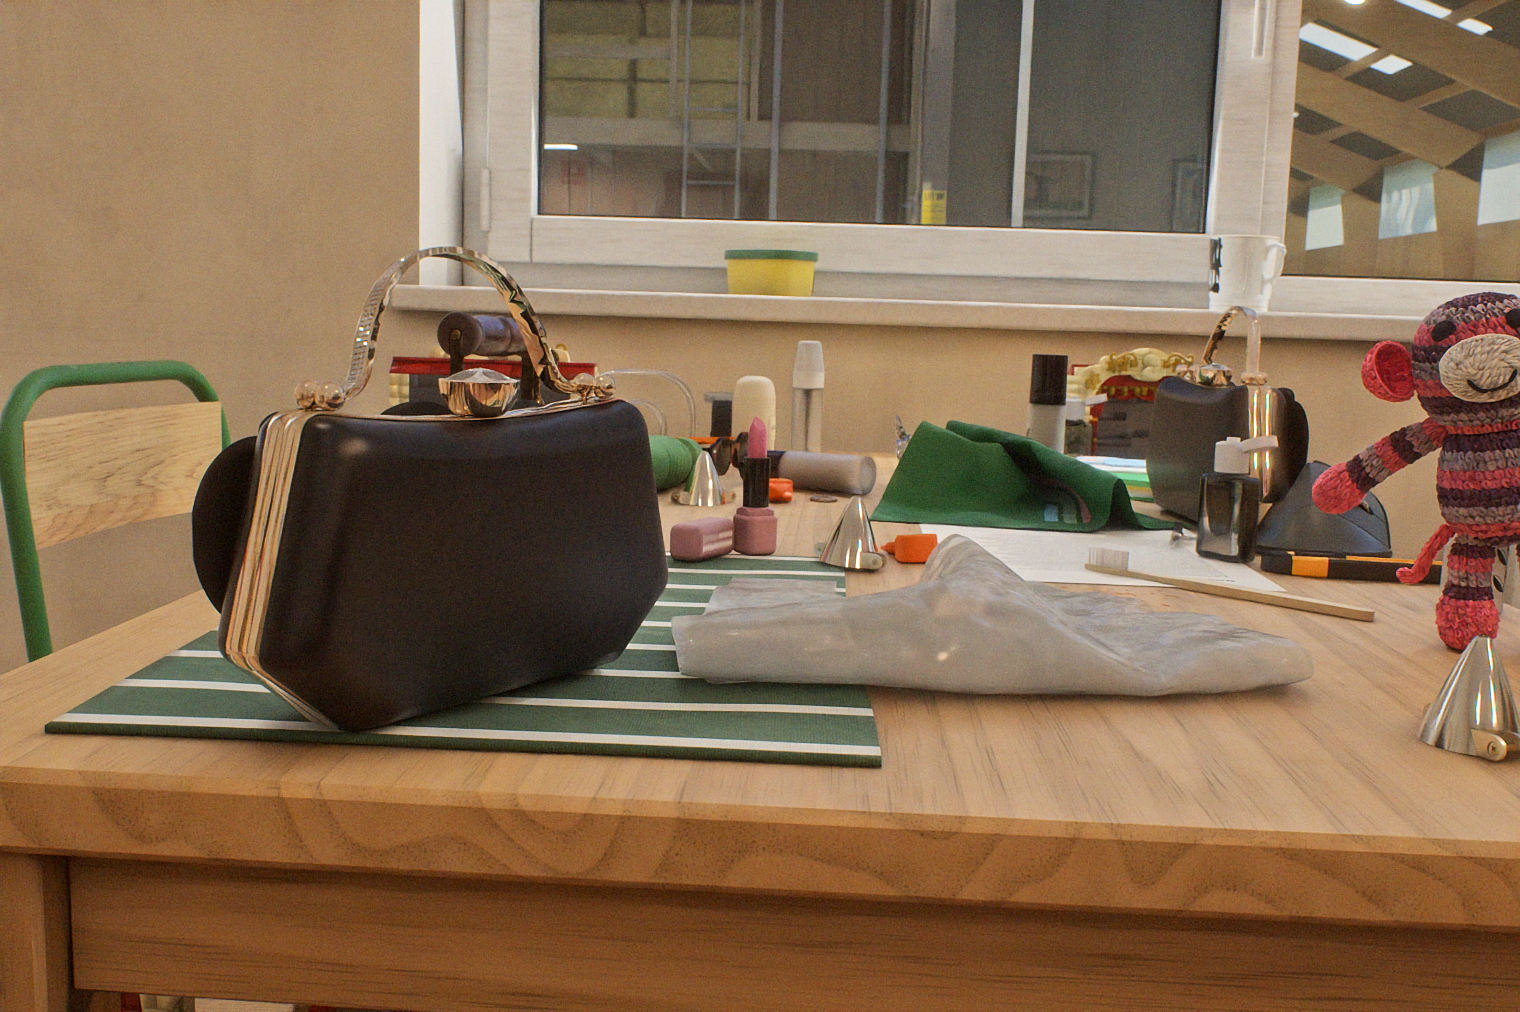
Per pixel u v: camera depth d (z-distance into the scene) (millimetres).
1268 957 484
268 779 465
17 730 508
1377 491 1710
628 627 605
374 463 483
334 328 1759
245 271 1757
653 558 614
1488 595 705
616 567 594
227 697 549
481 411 540
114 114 1741
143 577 1817
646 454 604
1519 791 492
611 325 1739
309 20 1712
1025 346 1712
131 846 466
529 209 1898
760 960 495
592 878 458
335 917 503
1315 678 646
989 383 1721
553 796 459
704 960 496
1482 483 681
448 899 499
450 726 520
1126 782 490
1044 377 1277
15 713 528
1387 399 706
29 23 1732
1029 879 449
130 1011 764
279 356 1768
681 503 1168
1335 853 442
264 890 503
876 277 1904
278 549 475
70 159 1751
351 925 503
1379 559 920
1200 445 1108
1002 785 483
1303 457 1058
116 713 522
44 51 1736
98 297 1772
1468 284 1860
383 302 520
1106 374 1516
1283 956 484
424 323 1752
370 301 523
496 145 1889
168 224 1755
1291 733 556
